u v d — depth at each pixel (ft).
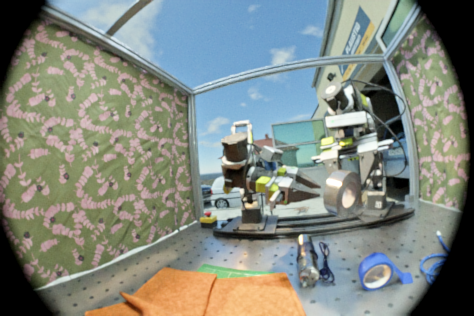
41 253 0.519
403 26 0.867
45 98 0.741
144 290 0.845
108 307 0.547
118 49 1.408
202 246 1.771
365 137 0.830
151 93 2.180
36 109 0.658
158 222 2.037
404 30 0.890
